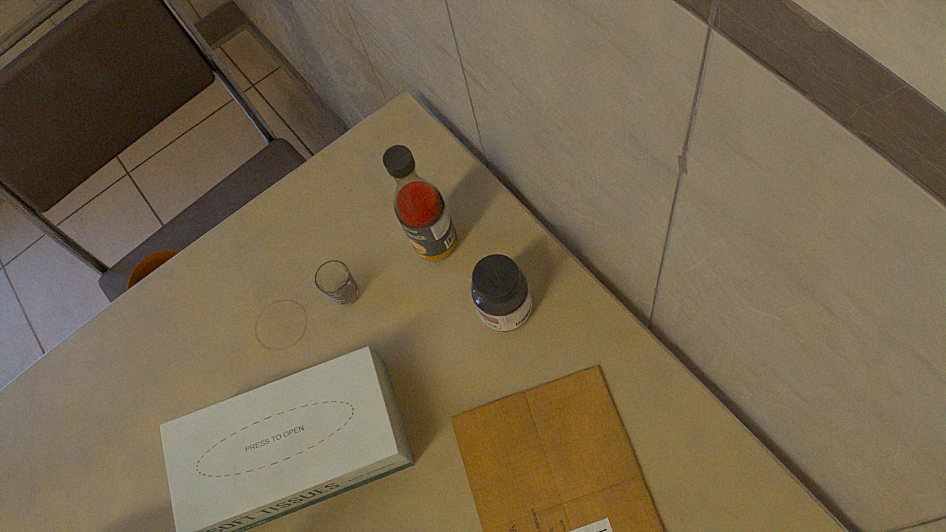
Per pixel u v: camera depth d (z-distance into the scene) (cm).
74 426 83.6
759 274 53.5
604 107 56.3
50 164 108.0
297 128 191.5
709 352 73.0
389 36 93.7
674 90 46.6
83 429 83.3
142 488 79.6
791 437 69.8
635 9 44.3
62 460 82.0
